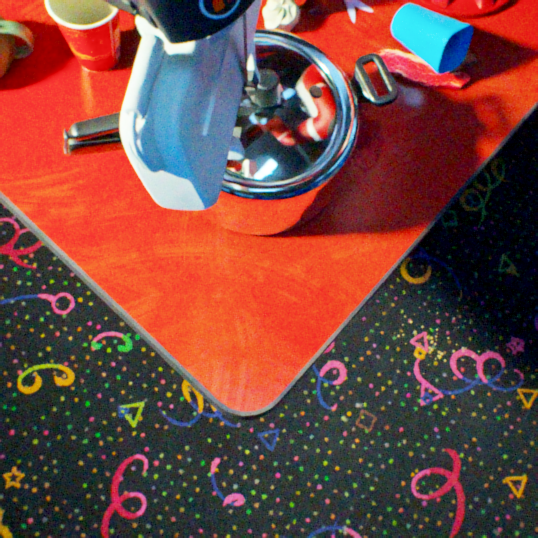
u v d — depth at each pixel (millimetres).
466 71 935
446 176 873
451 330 1578
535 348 1581
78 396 1450
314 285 804
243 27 373
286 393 756
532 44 962
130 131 312
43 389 1449
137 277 788
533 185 1737
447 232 1668
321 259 817
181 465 1419
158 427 1442
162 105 327
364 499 1428
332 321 790
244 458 1436
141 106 311
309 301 796
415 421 1496
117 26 821
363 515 1416
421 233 840
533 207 1715
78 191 819
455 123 903
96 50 829
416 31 884
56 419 1429
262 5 944
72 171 828
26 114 850
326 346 778
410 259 1633
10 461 1392
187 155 336
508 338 1584
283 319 786
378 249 828
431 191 863
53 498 1374
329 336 783
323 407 1489
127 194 824
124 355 1490
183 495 1399
